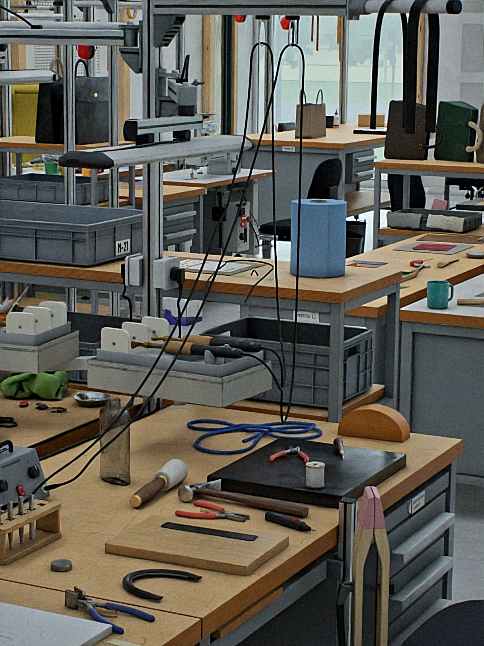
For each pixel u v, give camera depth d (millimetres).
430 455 3804
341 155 11706
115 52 8163
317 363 4228
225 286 4229
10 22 4305
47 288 9679
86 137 8815
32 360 3907
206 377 3594
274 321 4581
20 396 4311
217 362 3665
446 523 3824
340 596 3112
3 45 4330
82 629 2655
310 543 3153
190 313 9464
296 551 3104
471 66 16529
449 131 7996
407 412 5801
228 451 3791
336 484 3451
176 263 4183
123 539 3102
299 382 4261
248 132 17838
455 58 16578
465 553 5448
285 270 4440
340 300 4087
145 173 4135
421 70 16703
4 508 3252
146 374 3677
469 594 5057
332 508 3381
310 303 4131
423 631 3558
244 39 17539
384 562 3077
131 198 9098
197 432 3993
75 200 7956
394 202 9795
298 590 3156
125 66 15165
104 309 9165
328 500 3384
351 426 3964
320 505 3395
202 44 16678
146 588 2893
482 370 5666
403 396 5798
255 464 3600
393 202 9791
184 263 4521
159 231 4172
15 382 4323
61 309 4072
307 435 3976
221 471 3541
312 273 4312
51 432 3977
